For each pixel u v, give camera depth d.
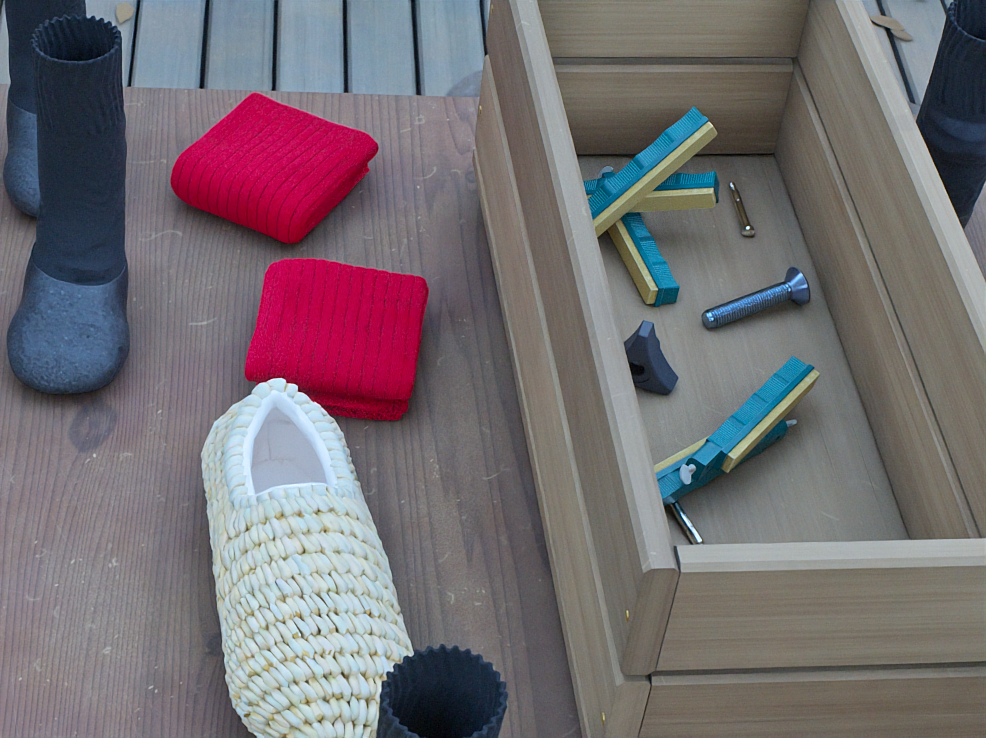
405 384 1.213
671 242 1.301
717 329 1.247
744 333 1.245
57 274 1.237
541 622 1.133
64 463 1.208
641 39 1.291
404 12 2.893
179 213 1.362
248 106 1.389
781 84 1.319
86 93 1.173
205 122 1.429
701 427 1.190
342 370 1.218
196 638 1.121
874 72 1.174
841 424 1.194
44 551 1.162
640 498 0.945
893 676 0.981
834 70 1.234
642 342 1.184
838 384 1.217
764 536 1.134
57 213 1.232
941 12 2.926
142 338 1.281
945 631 0.957
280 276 1.266
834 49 1.232
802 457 1.175
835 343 1.241
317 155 1.351
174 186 1.352
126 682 1.100
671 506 1.141
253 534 1.080
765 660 0.967
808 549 0.925
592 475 1.021
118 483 1.198
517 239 1.213
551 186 1.108
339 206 1.370
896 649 0.965
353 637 1.042
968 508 1.053
